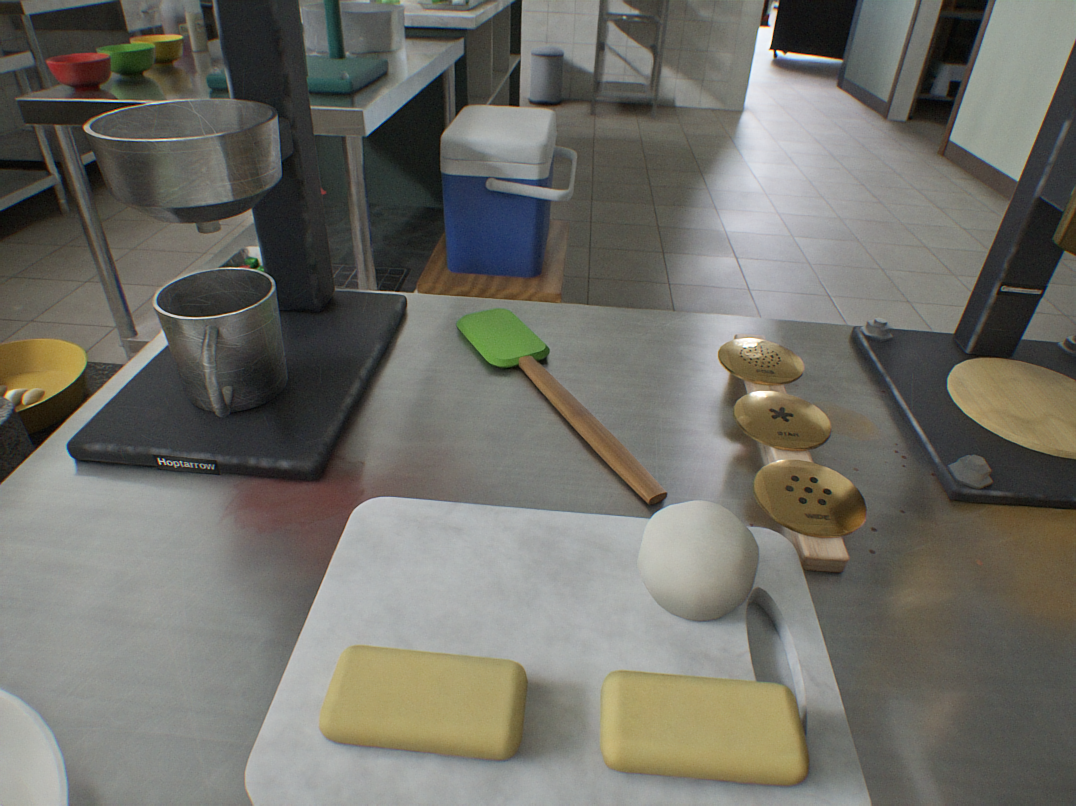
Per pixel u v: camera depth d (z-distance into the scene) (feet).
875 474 1.398
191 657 0.992
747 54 16.254
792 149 14.006
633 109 16.521
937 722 0.948
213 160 1.120
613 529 1.194
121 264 8.242
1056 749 0.915
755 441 1.475
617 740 0.823
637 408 1.561
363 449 1.404
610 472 1.374
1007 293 1.647
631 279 8.370
